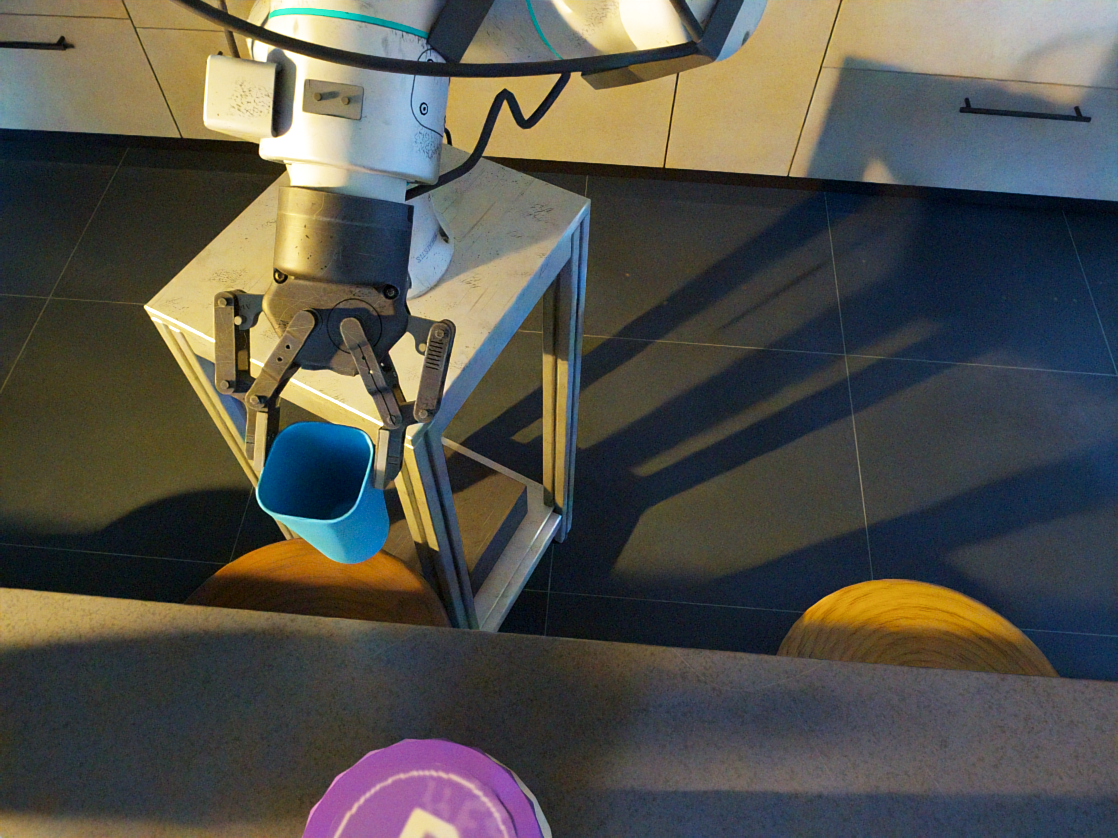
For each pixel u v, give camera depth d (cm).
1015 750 55.7
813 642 87.2
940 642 87.5
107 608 60.2
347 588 89.9
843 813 53.6
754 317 193.7
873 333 191.6
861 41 173.0
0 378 182.3
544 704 57.0
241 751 55.2
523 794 38.5
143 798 53.5
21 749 55.0
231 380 48.9
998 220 211.6
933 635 87.9
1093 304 197.2
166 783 54.0
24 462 171.3
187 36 184.8
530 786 54.3
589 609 156.3
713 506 167.9
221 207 210.6
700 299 196.3
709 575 160.1
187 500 167.2
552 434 129.9
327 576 90.6
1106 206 211.8
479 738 55.8
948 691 57.8
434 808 38.1
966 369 186.6
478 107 194.8
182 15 180.5
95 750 55.0
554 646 59.2
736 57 178.6
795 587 159.0
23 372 183.2
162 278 198.0
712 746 55.7
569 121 196.0
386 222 45.6
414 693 57.3
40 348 186.7
